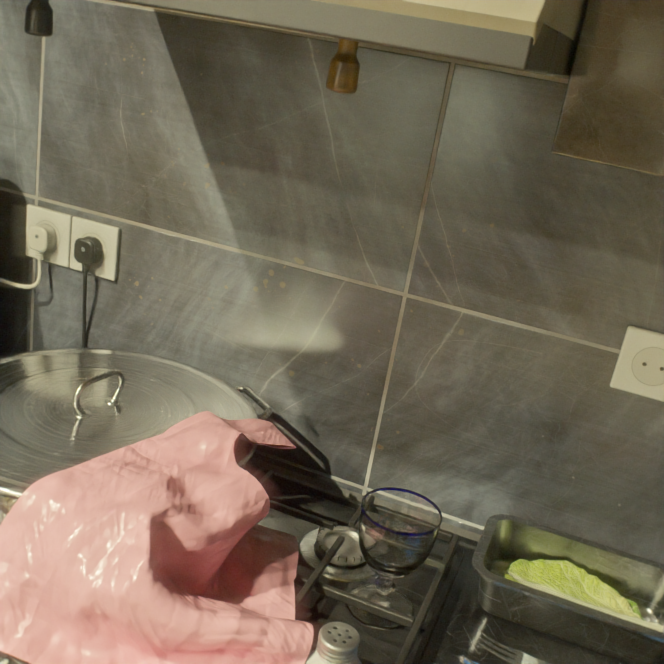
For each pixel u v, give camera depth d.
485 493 1.136
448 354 1.098
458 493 1.151
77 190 1.235
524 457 1.101
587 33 0.629
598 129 0.646
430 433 1.140
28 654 0.770
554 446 1.081
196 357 1.243
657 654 0.934
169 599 0.759
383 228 1.080
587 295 1.011
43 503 0.808
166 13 1.103
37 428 0.929
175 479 0.872
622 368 1.011
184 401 1.054
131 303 1.258
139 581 0.757
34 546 0.797
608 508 1.079
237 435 0.936
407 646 0.877
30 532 0.802
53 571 0.785
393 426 1.157
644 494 1.056
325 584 0.954
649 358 0.996
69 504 0.806
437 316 1.088
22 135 1.242
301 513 1.063
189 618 0.755
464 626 0.976
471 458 1.129
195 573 0.848
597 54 0.631
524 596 0.970
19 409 0.963
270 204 1.128
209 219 1.168
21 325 1.350
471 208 1.031
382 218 1.077
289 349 1.182
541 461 1.094
